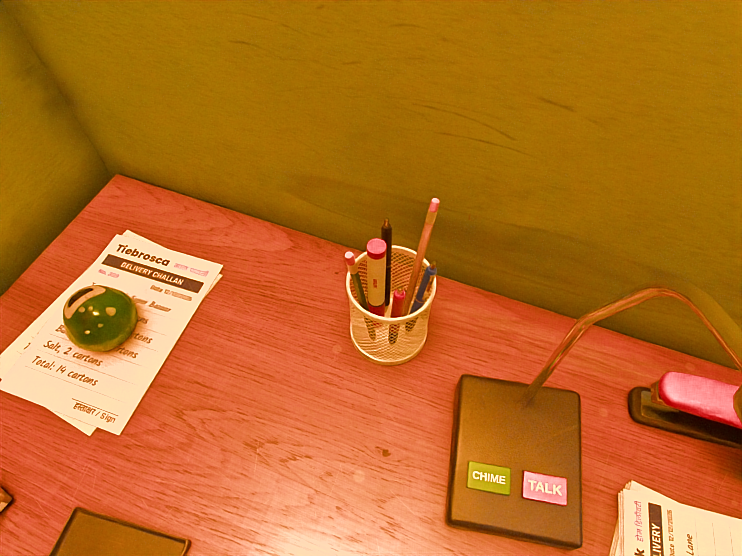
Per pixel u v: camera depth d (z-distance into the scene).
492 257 0.504
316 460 0.451
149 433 0.467
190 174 0.599
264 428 0.468
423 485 0.438
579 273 0.473
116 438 0.465
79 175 0.628
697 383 0.424
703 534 0.407
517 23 0.311
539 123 0.362
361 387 0.489
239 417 0.474
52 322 0.533
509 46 0.325
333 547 0.412
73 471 0.449
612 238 0.422
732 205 0.355
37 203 0.584
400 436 0.462
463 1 0.313
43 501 0.436
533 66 0.329
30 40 0.512
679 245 0.401
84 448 0.461
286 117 0.457
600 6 0.286
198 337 0.523
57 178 0.599
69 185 0.619
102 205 0.629
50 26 0.482
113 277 0.565
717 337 0.164
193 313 0.536
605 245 0.432
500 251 0.492
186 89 0.480
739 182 0.339
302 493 0.436
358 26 0.355
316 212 0.560
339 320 0.531
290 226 0.605
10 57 0.503
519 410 0.436
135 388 0.490
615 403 0.476
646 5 0.277
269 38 0.394
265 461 0.451
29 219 0.581
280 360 0.506
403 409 0.476
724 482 0.435
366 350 0.508
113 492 0.439
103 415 0.476
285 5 0.365
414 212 0.495
